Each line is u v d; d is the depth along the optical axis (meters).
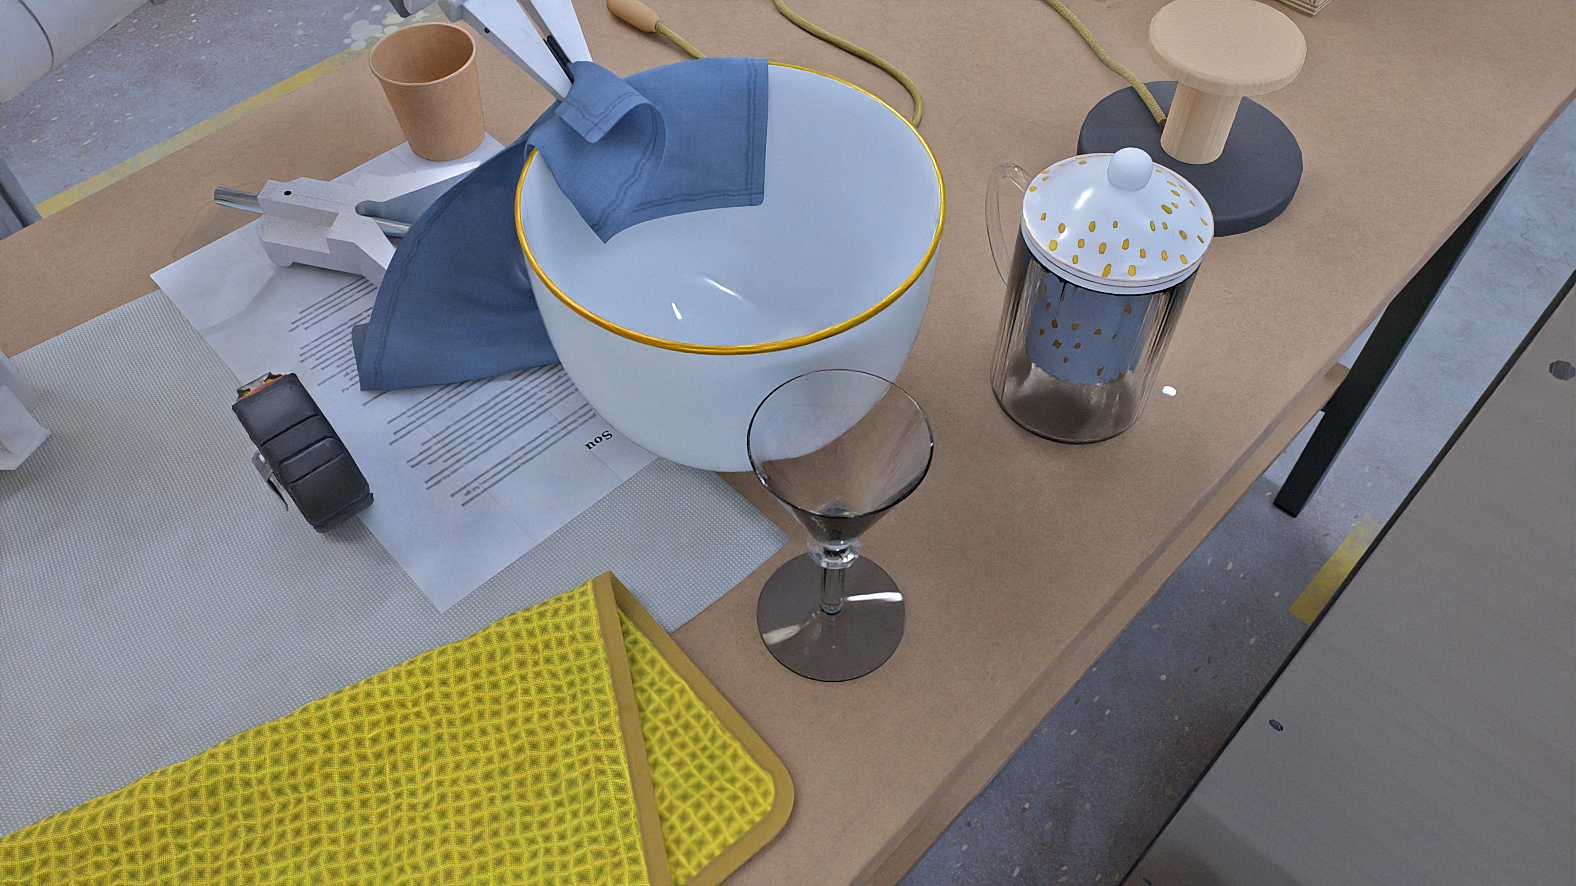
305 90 0.757
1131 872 0.869
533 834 0.455
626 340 0.440
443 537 0.546
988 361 0.608
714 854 0.453
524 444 0.578
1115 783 1.288
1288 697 0.607
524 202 0.487
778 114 0.557
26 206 1.104
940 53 0.772
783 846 0.457
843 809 0.466
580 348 0.465
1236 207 0.657
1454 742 0.538
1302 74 0.754
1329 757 0.612
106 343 0.623
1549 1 0.800
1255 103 0.714
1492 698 0.505
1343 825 0.639
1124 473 0.564
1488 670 0.497
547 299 0.462
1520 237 1.803
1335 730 0.595
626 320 0.588
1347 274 0.644
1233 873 0.757
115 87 2.081
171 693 0.500
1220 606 1.420
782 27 0.793
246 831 0.456
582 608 0.506
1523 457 0.424
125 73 2.106
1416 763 0.565
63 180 1.929
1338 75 0.753
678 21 0.799
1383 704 0.557
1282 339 0.615
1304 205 0.678
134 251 0.667
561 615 0.505
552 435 0.582
